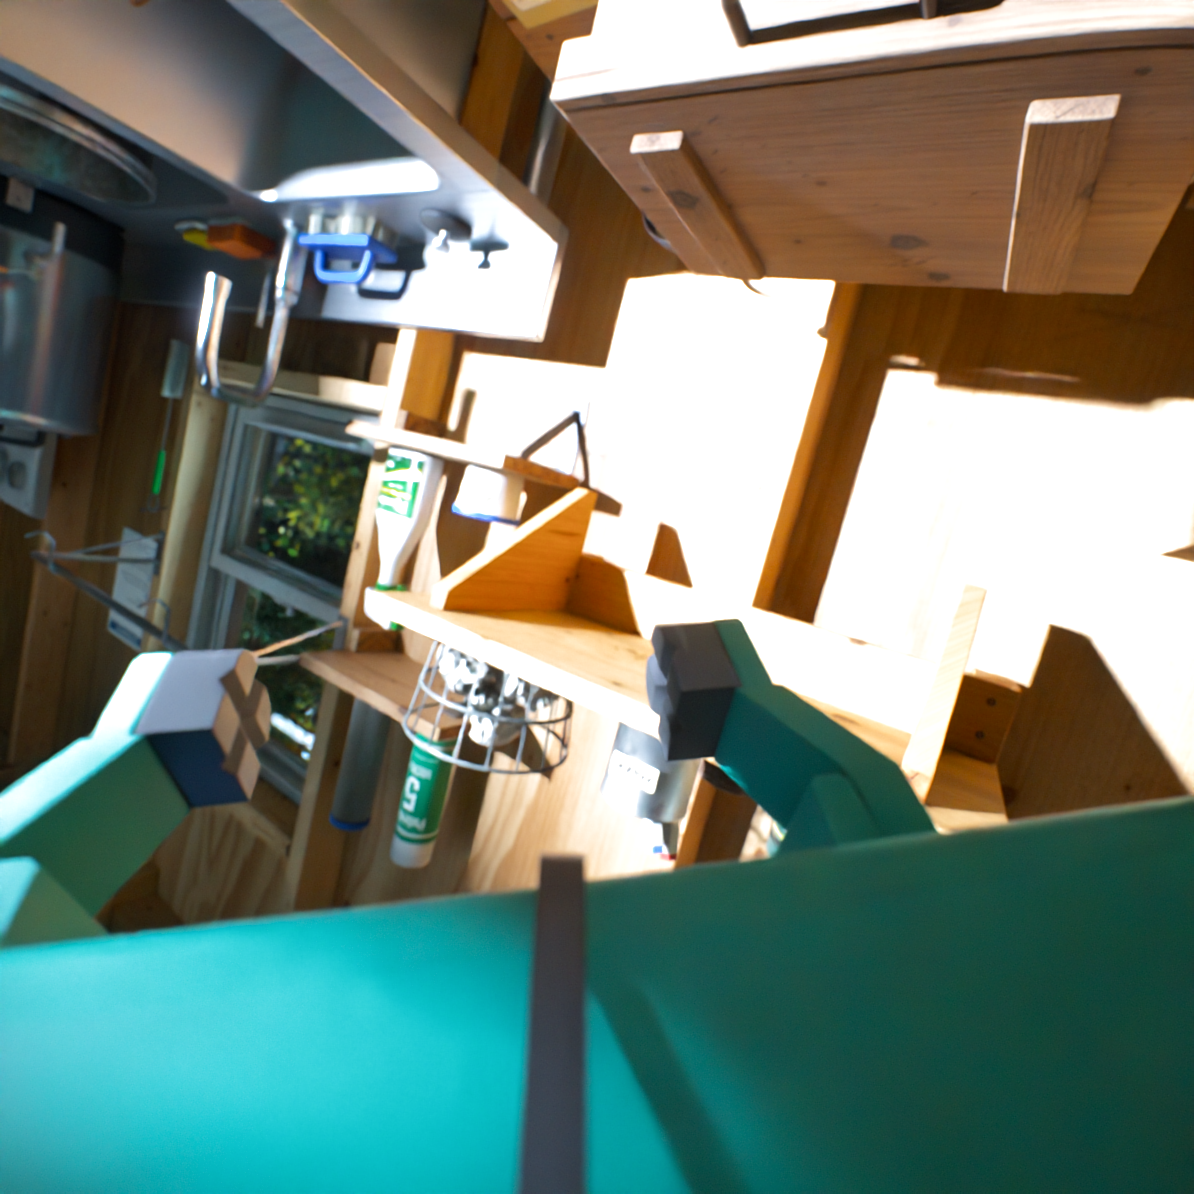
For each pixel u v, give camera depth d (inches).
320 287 41.57
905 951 2.27
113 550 64.82
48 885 2.63
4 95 28.70
